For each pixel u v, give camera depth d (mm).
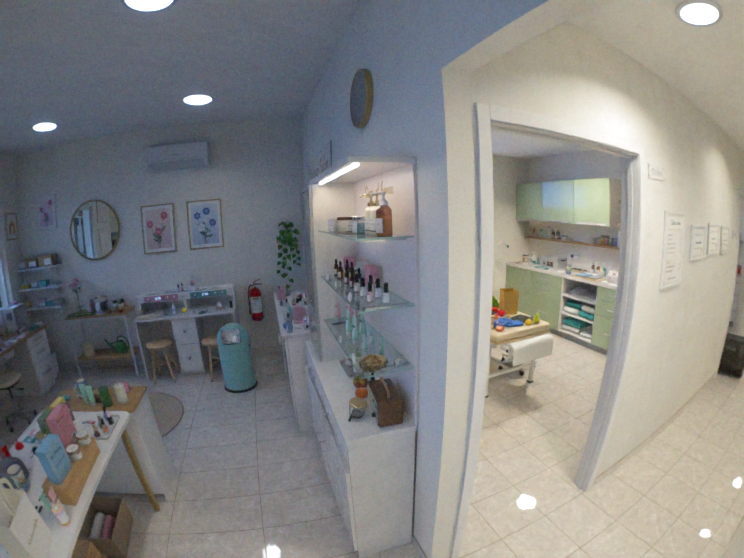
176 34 1578
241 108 3300
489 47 765
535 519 1559
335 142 2343
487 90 996
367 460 1329
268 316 4262
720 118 1599
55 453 829
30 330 2653
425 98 1060
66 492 775
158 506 1609
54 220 3125
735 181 2042
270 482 2026
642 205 1352
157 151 3328
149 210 3568
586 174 4097
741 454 1313
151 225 3604
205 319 3969
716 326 2174
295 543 1524
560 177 4570
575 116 1138
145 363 3387
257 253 4096
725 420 1779
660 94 1359
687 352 1910
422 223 1192
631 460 1820
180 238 3760
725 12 510
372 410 1463
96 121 2668
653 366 1679
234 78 2471
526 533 1470
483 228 1053
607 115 1204
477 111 984
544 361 3656
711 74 1045
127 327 3363
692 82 1245
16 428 1913
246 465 2183
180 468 2055
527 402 2866
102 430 1324
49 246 3153
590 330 3993
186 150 3441
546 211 4574
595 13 947
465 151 1004
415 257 1244
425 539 1365
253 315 4052
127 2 1081
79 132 2815
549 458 2077
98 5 998
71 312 3377
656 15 791
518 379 3315
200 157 3516
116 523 1228
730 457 1360
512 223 5242
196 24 1527
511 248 5310
